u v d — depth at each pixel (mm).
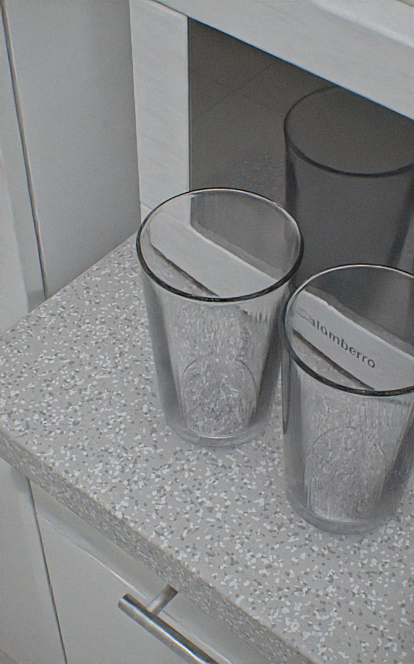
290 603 617
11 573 1236
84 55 709
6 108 679
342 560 636
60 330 756
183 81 646
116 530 671
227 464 681
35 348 745
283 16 563
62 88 708
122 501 662
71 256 811
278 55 582
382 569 632
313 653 597
